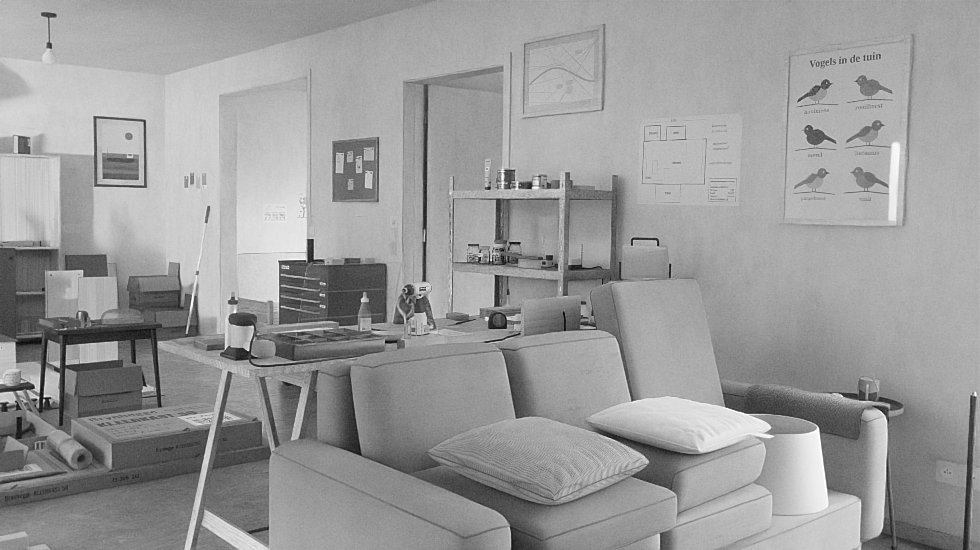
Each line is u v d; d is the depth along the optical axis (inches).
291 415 218.41
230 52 304.91
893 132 139.41
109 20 255.61
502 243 199.76
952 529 135.09
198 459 170.54
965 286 132.61
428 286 133.30
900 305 139.95
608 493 88.20
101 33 274.88
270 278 389.47
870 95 141.97
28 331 331.39
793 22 152.16
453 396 102.73
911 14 137.29
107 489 159.02
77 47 299.59
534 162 200.80
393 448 96.82
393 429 97.26
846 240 146.27
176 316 336.19
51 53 247.76
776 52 154.74
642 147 177.47
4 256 314.27
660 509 88.59
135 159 353.76
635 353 125.30
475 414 104.15
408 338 119.39
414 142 239.51
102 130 345.04
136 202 355.50
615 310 125.95
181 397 237.39
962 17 131.76
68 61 328.68
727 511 100.26
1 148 323.27
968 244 132.11
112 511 147.55
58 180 325.00
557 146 195.22
